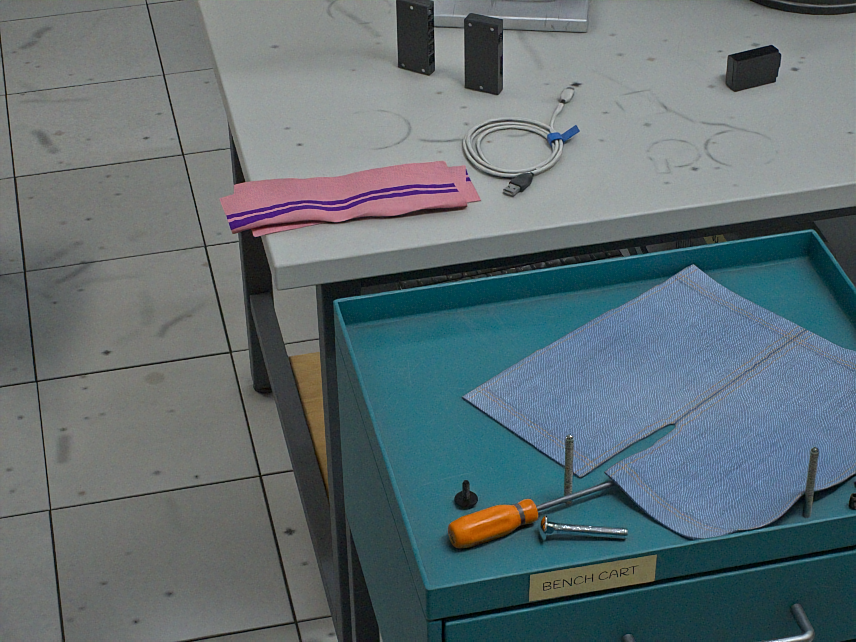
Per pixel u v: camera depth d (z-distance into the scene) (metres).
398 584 1.599
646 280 1.815
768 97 2.053
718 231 1.985
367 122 2.028
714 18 2.196
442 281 2.461
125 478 2.798
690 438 1.630
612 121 2.020
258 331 2.772
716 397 1.673
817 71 2.095
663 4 2.225
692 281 1.805
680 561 1.496
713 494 1.574
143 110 3.634
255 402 2.932
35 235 3.305
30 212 3.363
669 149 1.973
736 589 1.526
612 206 1.891
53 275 3.209
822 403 1.664
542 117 2.029
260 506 2.744
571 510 1.566
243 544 2.682
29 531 2.712
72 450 2.850
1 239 3.298
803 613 1.543
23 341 3.066
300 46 2.162
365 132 2.012
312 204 1.885
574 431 1.641
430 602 1.462
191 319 3.103
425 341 1.750
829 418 1.647
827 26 2.175
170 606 2.589
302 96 2.074
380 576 1.706
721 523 1.543
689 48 2.141
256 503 2.749
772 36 2.159
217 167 3.468
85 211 3.362
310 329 3.076
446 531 1.549
